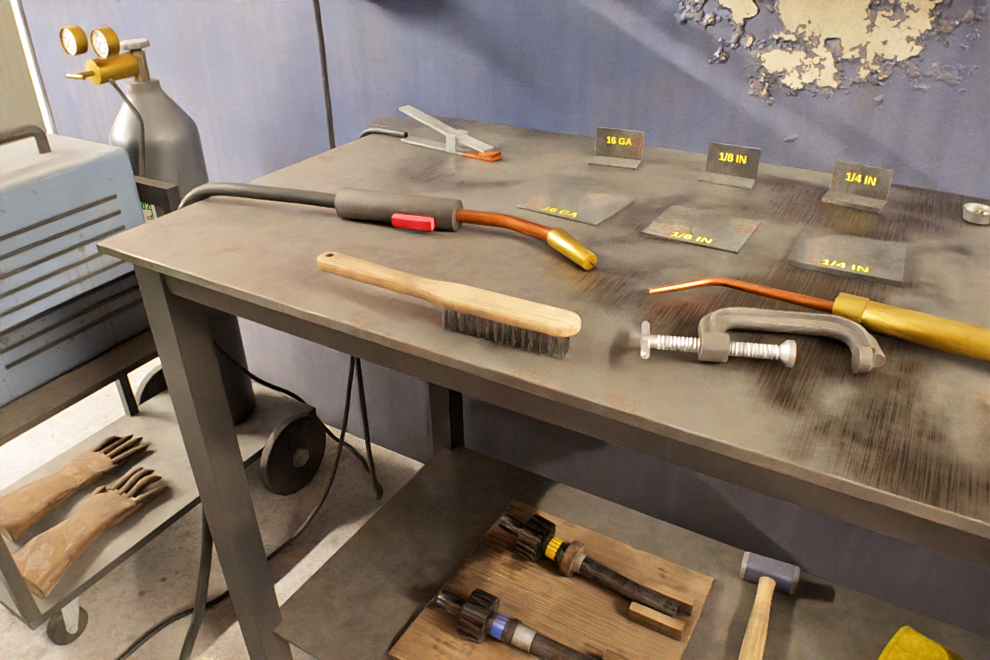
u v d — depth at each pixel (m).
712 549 1.332
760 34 1.029
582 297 0.704
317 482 1.810
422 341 0.639
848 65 0.988
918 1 0.912
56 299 1.251
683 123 1.144
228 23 1.547
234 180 1.762
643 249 0.798
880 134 1.005
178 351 0.899
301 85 1.518
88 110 1.954
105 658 1.375
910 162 1.000
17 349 1.211
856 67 0.984
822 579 1.264
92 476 1.578
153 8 1.647
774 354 0.582
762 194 0.943
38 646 1.395
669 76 1.123
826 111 1.029
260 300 0.721
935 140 0.972
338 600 1.247
